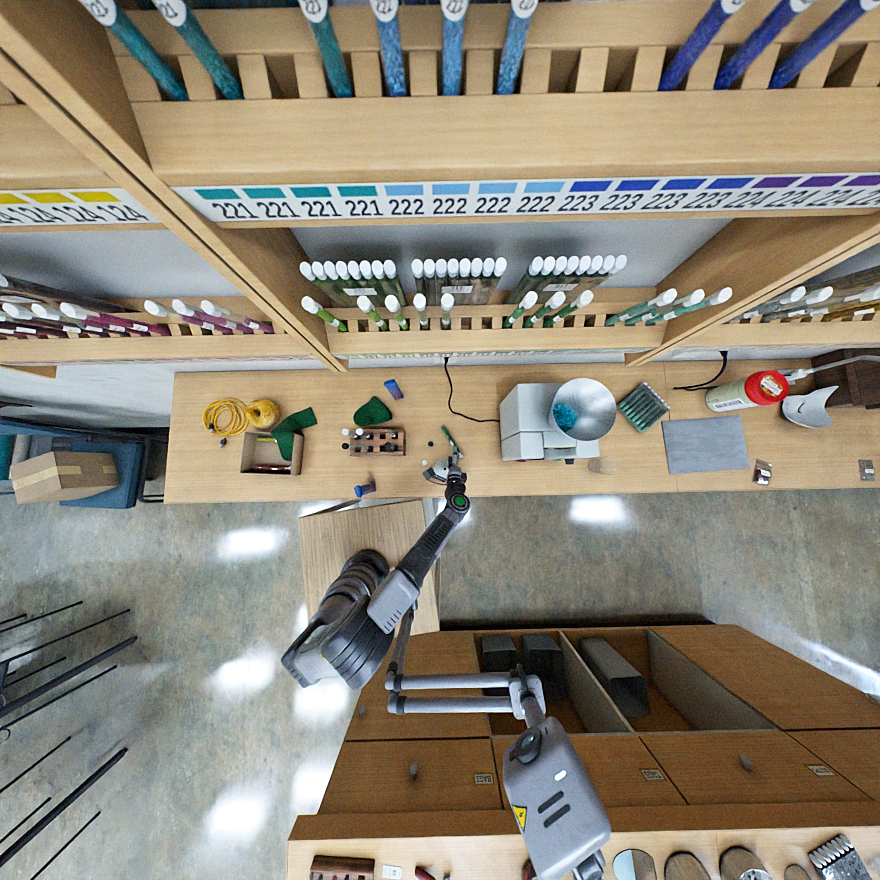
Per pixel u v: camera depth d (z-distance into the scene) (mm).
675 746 779
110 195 159
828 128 141
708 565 1504
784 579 1496
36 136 139
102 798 1387
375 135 140
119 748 1411
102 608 1483
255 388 684
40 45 105
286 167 145
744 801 650
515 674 338
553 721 236
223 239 193
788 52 133
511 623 1473
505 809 645
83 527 1528
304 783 1394
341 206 172
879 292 268
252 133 140
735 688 972
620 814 611
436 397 681
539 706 307
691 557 1508
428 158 144
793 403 668
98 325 312
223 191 158
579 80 134
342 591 591
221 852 1362
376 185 156
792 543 1516
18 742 1414
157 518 1533
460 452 667
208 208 171
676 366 689
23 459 1093
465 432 672
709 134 142
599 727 1009
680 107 138
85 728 1421
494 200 170
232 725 1422
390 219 185
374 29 126
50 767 1402
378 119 138
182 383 685
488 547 1515
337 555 811
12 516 1534
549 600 1485
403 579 296
